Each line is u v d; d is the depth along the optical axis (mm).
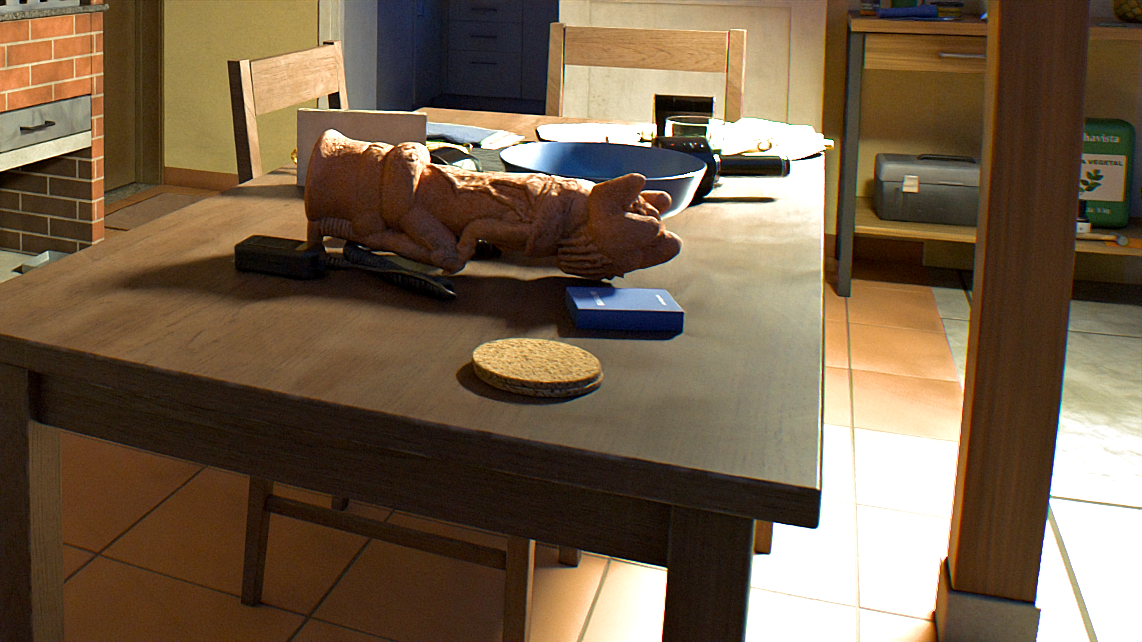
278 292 1137
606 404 850
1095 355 2850
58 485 1101
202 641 1775
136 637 1785
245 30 4947
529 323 1037
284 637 1784
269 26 4892
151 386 940
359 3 5347
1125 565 1849
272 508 1854
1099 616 1707
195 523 2155
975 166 3387
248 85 1852
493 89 7117
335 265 1182
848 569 1916
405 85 6805
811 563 1944
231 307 1091
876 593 1834
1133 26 3063
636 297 1045
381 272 1158
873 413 2572
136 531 2124
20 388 1057
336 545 2069
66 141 3537
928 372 2803
